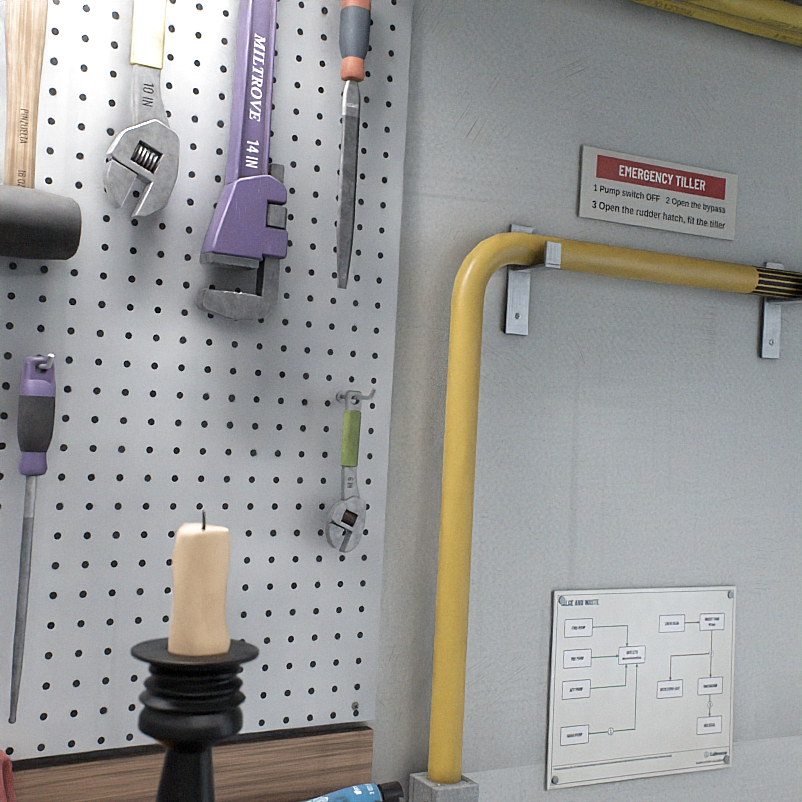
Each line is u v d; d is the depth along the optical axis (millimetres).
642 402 1364
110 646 1031
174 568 658
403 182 1200
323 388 1135
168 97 1056
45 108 1002
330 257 1138
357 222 1153
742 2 1345
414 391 1208
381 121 1166
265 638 1105
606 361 1337
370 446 1161
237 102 1055
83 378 1018
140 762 1048
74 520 1015
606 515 1338
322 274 1134
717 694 1418
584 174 1314
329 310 1138
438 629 1183
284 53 1113
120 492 1034
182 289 1062
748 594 1450
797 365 1492
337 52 1141
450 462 1184
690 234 1400
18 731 994
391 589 1195
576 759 1310
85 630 1020
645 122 1364
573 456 1314
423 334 1213
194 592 649
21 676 994
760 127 1456
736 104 1435
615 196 1337
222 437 1082
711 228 1412
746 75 1443
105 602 1029
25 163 952
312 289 1128
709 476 1418
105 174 997
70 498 1013
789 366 1485
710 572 1418
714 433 1422
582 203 1313
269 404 1106
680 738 1388
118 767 1038
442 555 1184
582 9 1316
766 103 1461
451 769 1173
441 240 1224
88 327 1020
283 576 1114
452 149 1230
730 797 1432
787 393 1483
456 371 1185
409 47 1182
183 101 1063
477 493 1248
